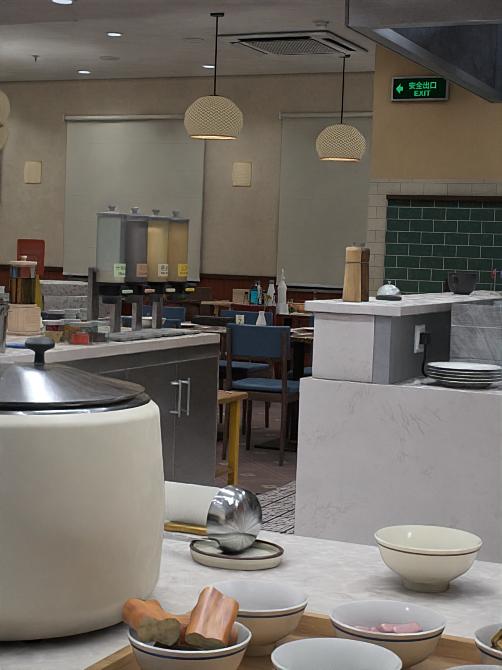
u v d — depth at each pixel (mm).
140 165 12384
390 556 1527
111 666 1158
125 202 12472
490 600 1511
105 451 1286
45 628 1269
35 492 1245
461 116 7505
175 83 12207
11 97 13011
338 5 6190
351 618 1258
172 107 12233
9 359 4276
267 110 11815
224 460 7497
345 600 1488
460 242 7532
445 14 3617
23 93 12947
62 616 1268
